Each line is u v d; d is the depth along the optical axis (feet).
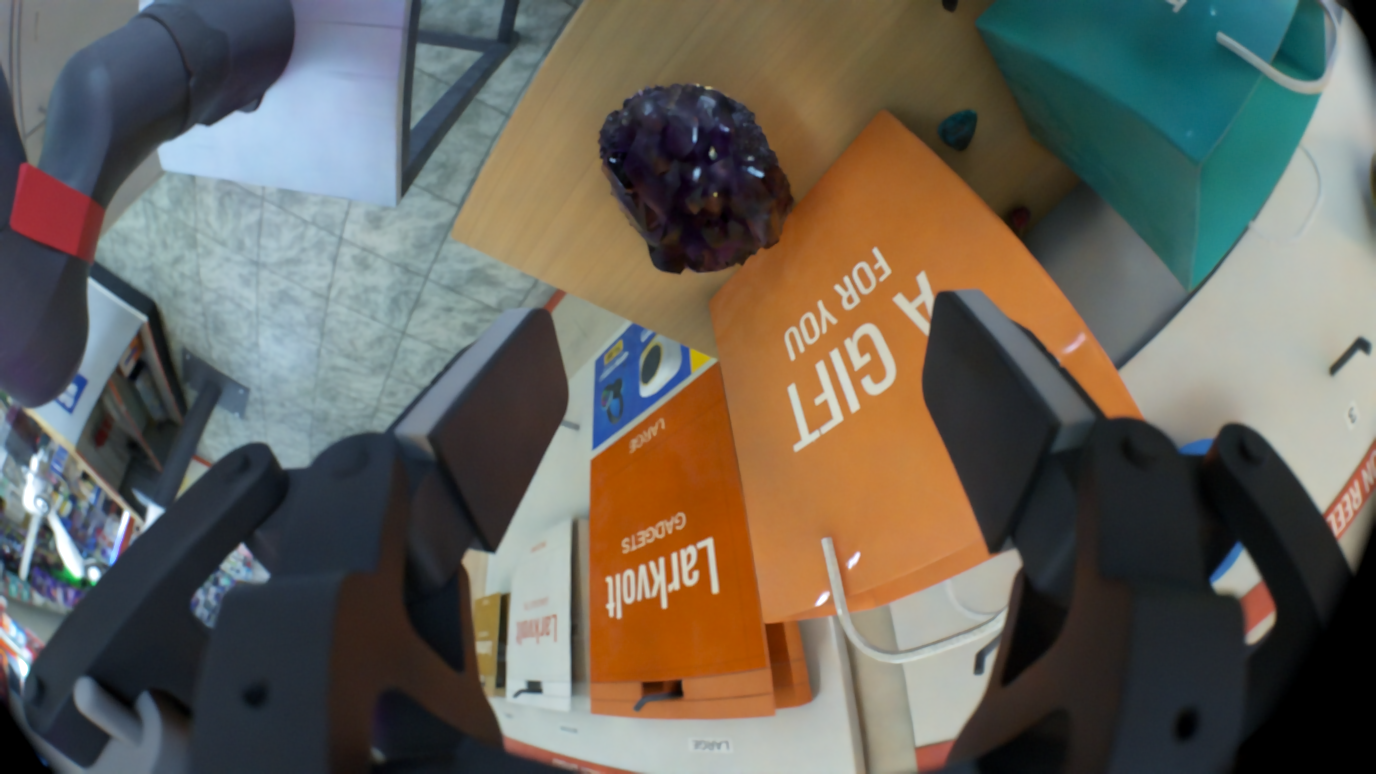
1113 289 0.812
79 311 0.456
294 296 4.969
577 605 1.971
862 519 0.592
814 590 0.601
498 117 3.747
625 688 1.343
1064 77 0.525
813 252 0.922
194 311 5.029
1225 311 0.477
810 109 0.873
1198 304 0.555
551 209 1.012
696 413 1.778
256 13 0.857
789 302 0.935
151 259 4.278
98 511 8.118
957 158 0.945
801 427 0.777
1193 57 0.281
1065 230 0.989
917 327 0.639
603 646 1.561
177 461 4.904
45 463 2.313
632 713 1.246
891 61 0.794
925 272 0.658
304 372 6.030
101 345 3.673
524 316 0.248
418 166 1.672
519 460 0.220
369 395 6.429
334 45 1.097
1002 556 0.799
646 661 1.343
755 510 0.790
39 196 0.300
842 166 0.925
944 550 0.459
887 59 0.792
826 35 0.765
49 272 0.350
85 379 3.229
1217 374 0.467
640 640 1.423
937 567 0.714
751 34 0.768
